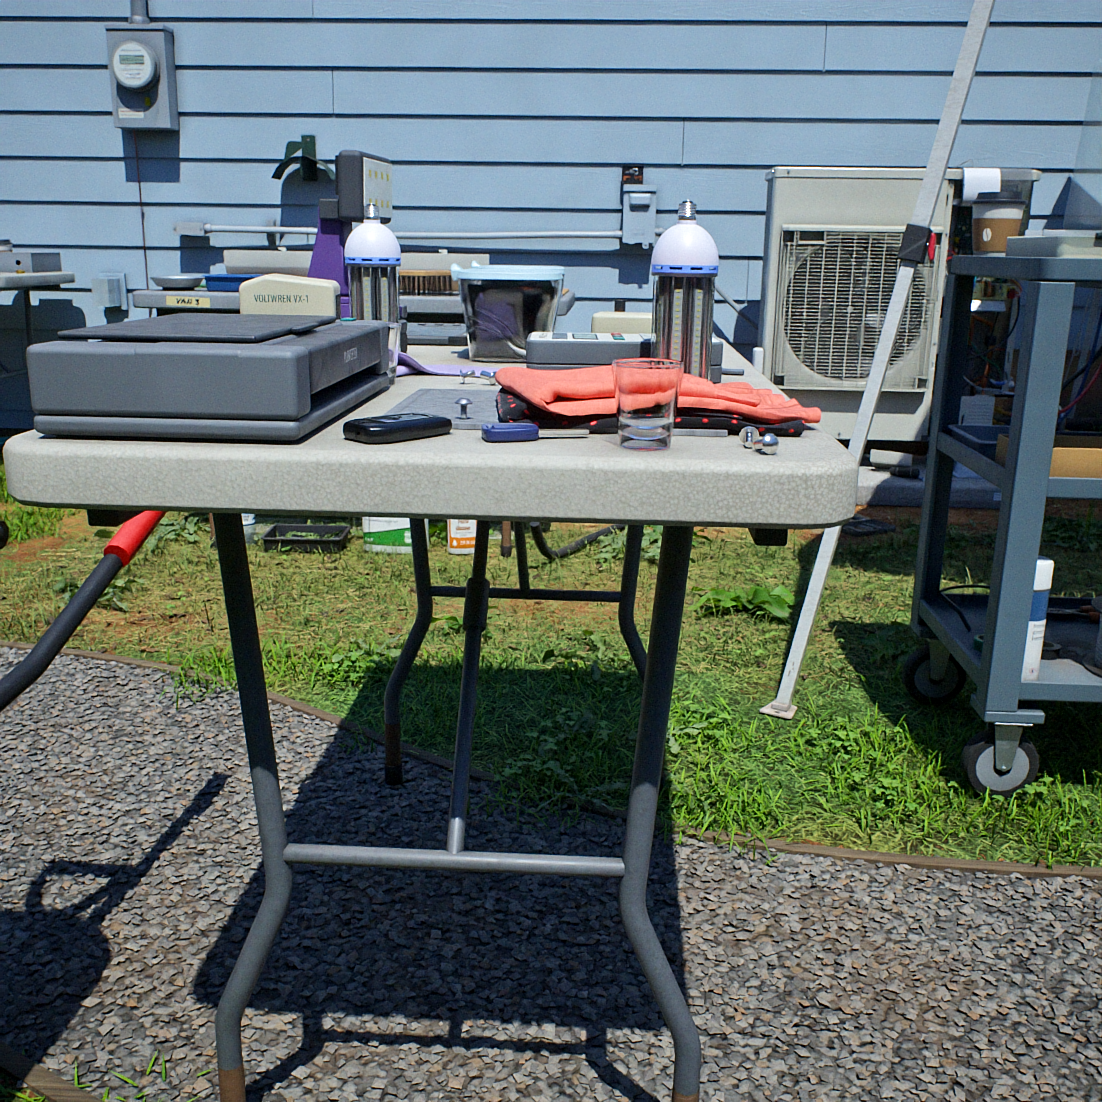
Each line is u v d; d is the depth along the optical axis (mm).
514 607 2762
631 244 4546
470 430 840
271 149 4528
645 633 2601
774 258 3975
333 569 2994
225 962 1396
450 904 1519
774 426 829
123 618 2642
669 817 1759
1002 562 1702
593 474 736
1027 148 4366
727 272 4558
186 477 753
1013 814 1760
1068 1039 1283
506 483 741
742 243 4521
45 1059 1220
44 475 758
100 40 4458
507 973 1383
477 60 4393
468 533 3206
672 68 4359
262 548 3266
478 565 1118
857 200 3907
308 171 4514
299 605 2760
